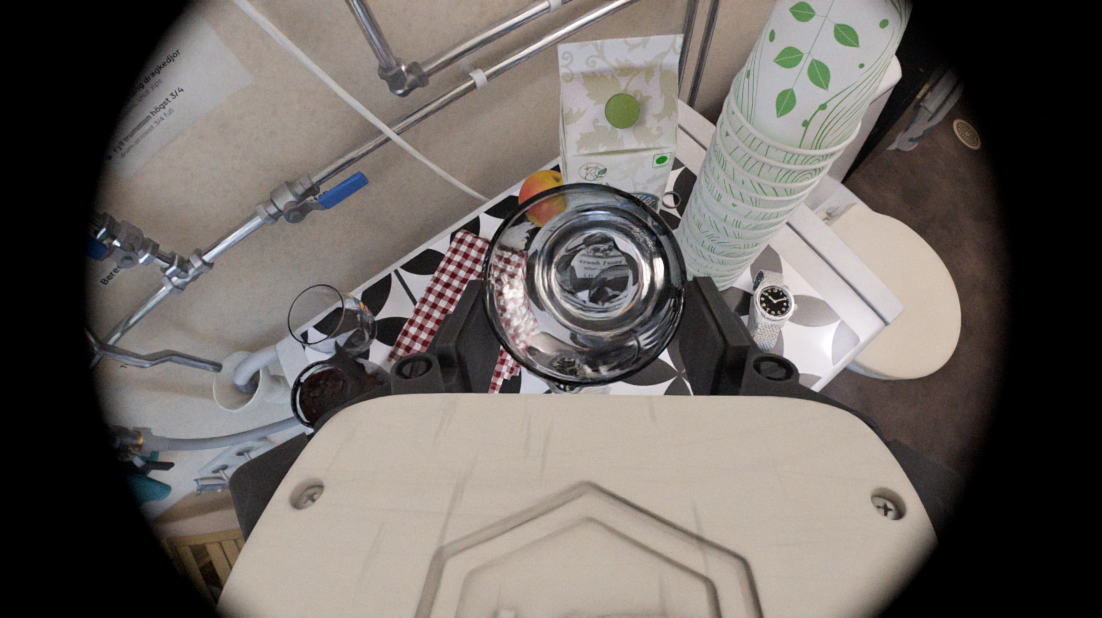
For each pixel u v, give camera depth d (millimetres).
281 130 354
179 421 573
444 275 447
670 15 537
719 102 831
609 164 252
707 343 110
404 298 459
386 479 57
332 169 386
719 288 420
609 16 479
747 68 212
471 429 64
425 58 388
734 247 329
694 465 55
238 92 304
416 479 56
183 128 293
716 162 270
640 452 58
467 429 64
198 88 278
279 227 437
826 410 63
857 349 389
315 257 507
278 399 574
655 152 245
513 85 483
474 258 454
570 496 54
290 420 638
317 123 372
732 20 625
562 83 228
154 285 381
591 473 55
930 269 807
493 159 567
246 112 321
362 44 339
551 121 576
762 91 203
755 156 231
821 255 431
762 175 243
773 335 370
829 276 418
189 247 380
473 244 455
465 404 69
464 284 447
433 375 98
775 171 236
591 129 237
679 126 512
